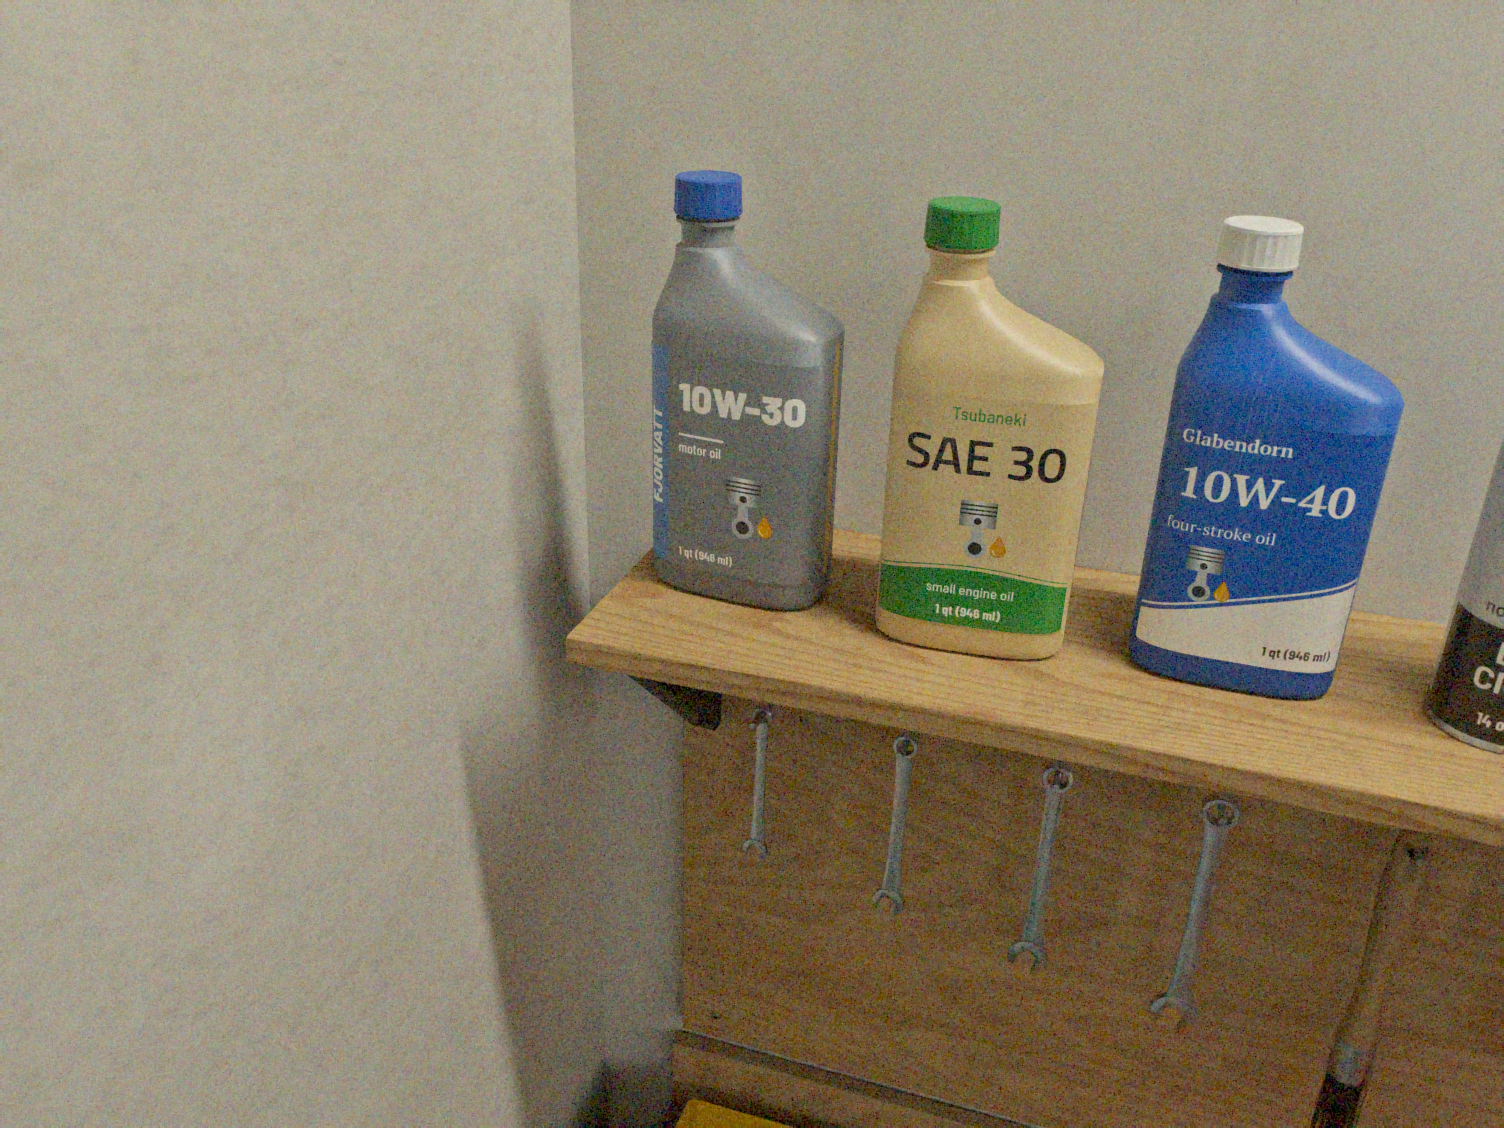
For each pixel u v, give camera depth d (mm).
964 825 903
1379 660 714
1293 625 653
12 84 418
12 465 442
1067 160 719
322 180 576
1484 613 618
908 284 776
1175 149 699
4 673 453
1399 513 741
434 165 660
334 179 584
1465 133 654
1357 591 767
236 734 581
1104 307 745
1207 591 659
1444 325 693
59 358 454
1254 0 659
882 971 982
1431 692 660
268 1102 653
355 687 668
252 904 613
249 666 582
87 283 460
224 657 565
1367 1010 813
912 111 734
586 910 1044
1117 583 792
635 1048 1132
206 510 539
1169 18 674
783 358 679
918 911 948
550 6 748
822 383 690
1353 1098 848
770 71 749
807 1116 1074
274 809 618
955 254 629
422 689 734
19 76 420
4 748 459
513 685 847
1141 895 881
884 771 906
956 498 667
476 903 847
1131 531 796
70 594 476
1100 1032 941
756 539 728
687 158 786
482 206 712
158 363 499
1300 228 599
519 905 914
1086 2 683
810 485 711
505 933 899
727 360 690
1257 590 650
